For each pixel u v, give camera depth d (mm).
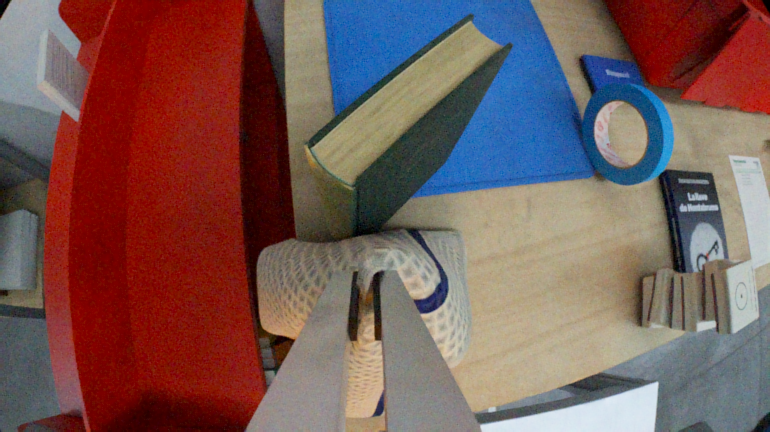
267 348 596
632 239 415
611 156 407
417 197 404
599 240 411
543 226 408
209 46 550
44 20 495
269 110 896
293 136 409
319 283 168
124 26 448
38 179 1085
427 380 75
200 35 555
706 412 1230
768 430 1061
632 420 402
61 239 457
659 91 480
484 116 429
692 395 1248
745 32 245
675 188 415
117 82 449
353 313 106
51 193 471
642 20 434
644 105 331
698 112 484
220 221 488
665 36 394
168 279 464
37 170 989
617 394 410
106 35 398
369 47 440
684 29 351
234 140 515
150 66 535
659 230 422
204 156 506
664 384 1255
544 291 392
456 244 339
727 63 304
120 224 457
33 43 535
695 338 1313
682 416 1223
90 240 375
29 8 436
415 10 461
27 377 1031
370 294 123
